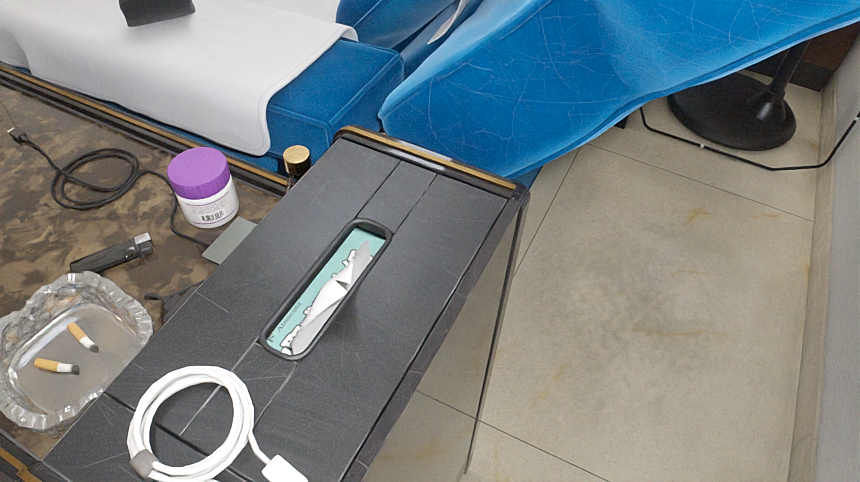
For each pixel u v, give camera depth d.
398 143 0.498
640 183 1.404
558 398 1.039
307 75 0.689
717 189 1.399
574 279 1.211
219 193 0.567
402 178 0.476
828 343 1.022
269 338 0.423
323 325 0.382
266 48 0.717
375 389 0.356
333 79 0.681
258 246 0.426
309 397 0.351
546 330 1.130
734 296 1.194
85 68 0.753
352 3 0.781
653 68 0.452
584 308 1.165
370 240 0.485
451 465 0.709
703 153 1.484
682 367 1.084
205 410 0.344
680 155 1.476
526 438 0.989
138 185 0.628
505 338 1.116
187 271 0.555
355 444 0.334
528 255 1.249
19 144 0.667
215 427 0.337
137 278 0.548
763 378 1.072
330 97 0.660
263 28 0.749
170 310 0.439
